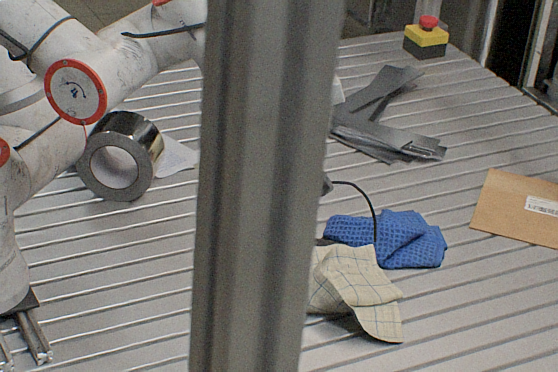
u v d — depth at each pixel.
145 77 1.251
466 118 2.092
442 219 1.762
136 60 1.226
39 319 1.462
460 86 2.200
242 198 0.428
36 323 1.423
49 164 1.455
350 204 1.778
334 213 1.751
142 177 1.696
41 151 1.439
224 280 0.456
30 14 1.187
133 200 1.735
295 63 0.416
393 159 1.899
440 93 2.165
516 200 1.826
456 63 2.296
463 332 1.514
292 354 0.490
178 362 1.411
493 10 2.707
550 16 2.411
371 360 1.446
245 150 0.417
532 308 1.582
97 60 1.178
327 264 1.561
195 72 2.155
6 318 1.458
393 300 1.556
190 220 1.699
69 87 1.184
